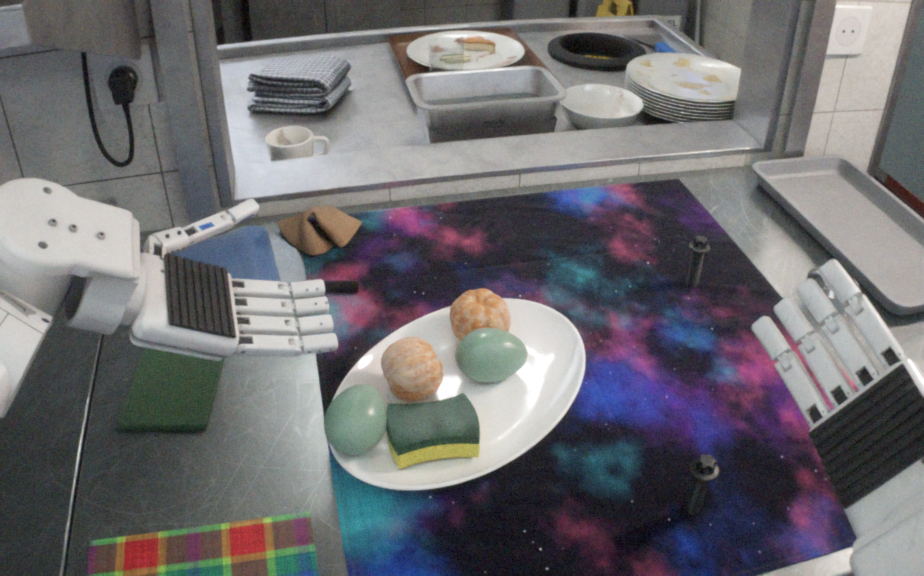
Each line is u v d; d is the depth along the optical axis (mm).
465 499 758
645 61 1618
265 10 3042
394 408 806
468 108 1343
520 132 1401
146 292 597
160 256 635
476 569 693
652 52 1850
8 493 740
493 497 760
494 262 1079
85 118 1024
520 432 817
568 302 1010
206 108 1060
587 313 993
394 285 1035
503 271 1063
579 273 1061
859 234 1148
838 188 1263
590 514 743
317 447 811
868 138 1360
